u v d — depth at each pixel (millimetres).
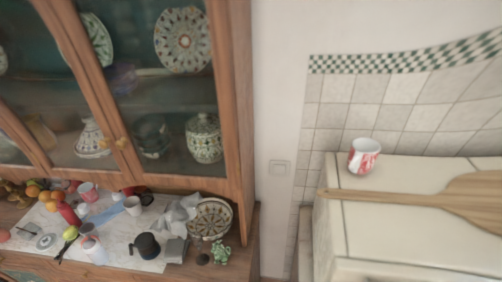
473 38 725
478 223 675
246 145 877
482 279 596
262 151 1100
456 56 747
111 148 835
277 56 827
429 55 748
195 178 859
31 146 906
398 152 975
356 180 835
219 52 562
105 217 1337
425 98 823
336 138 988
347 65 800
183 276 1068
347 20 722
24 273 1531
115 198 1415
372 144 833
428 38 727
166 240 1202
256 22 769
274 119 985
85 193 1362
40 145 916
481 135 882
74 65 649
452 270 615
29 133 873
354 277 657
